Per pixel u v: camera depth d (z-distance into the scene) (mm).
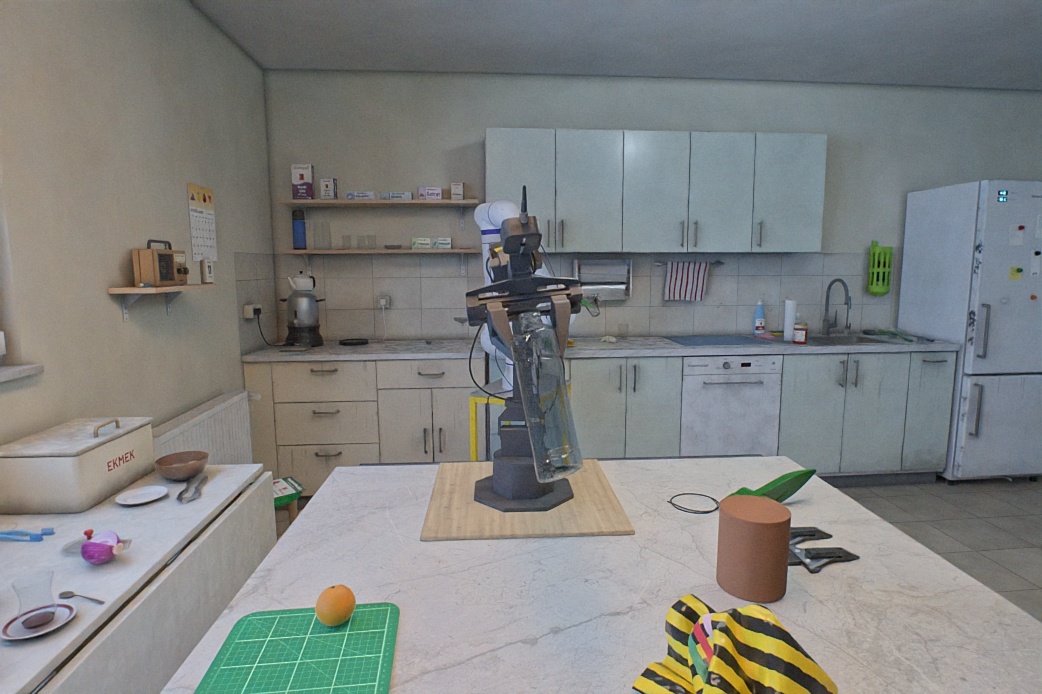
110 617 1072
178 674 671
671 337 3705
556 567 915
